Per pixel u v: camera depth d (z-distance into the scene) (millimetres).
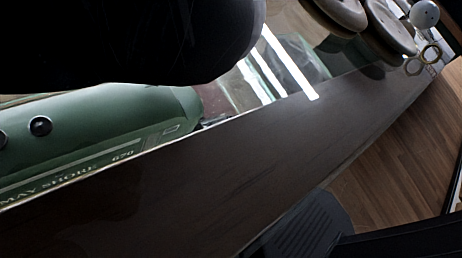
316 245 911
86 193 74
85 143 208
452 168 2446
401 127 2246
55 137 195
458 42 1139
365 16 184
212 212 90
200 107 313
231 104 997
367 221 1466
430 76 302
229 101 999
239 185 100
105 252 70
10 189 180
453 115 3295
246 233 92
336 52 1707
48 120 196
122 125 229
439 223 625
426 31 450
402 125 2276
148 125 243
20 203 65
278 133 124
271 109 130
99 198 76
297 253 860
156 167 89
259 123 121
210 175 97
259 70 1655
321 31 2378
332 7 164
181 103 292
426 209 1839
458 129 3138
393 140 2058
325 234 954
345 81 180
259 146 115
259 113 124
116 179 81
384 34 187
